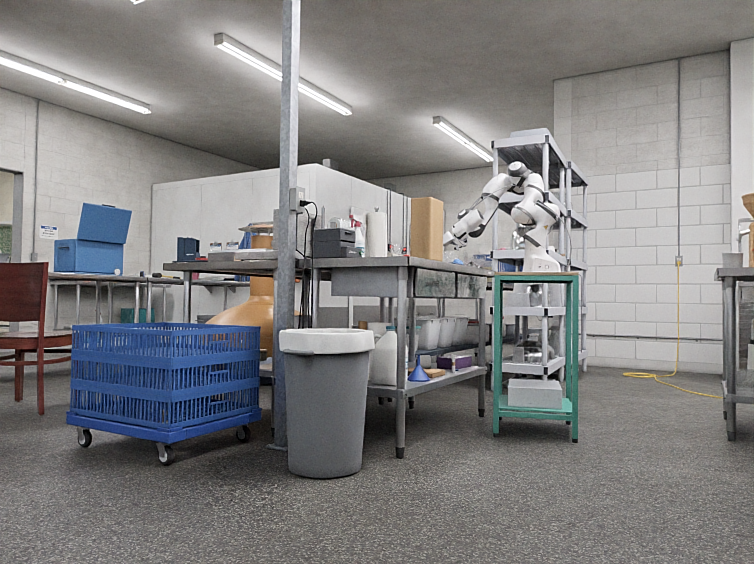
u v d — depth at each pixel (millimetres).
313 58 6215
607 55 6033
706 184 5910
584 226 5871
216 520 1787
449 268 2864
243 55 5927
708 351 5855
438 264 2745
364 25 5453
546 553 1585
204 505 1915
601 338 6364
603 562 1535
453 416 3465
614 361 6289
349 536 1680
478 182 11121
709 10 5084
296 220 2886
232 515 1830
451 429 3111
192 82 6956
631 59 6123
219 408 2554
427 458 2528
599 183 6424
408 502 1971
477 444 2790
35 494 1997
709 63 5937
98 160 8379
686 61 6042
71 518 1786
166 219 9005
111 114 8219
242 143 9650
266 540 1644
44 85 7126
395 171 11566
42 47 6038
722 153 5854
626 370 6020
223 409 2574
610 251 6346
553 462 2494
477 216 3218
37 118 7589
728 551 1615
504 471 2350
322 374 2194
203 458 2477
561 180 5115
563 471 2362
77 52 6149
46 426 3042
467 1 4991
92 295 8294
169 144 9499
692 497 2065
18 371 3725
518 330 5244
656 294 6108
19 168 7408
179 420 2517
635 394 4418
